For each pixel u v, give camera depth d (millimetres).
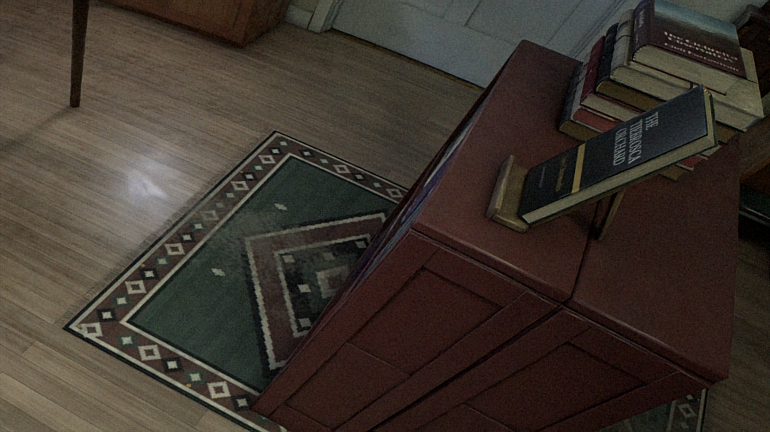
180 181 1827
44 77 2109
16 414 1370
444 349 888
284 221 1750
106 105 2028
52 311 1532
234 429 1376
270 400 1313
